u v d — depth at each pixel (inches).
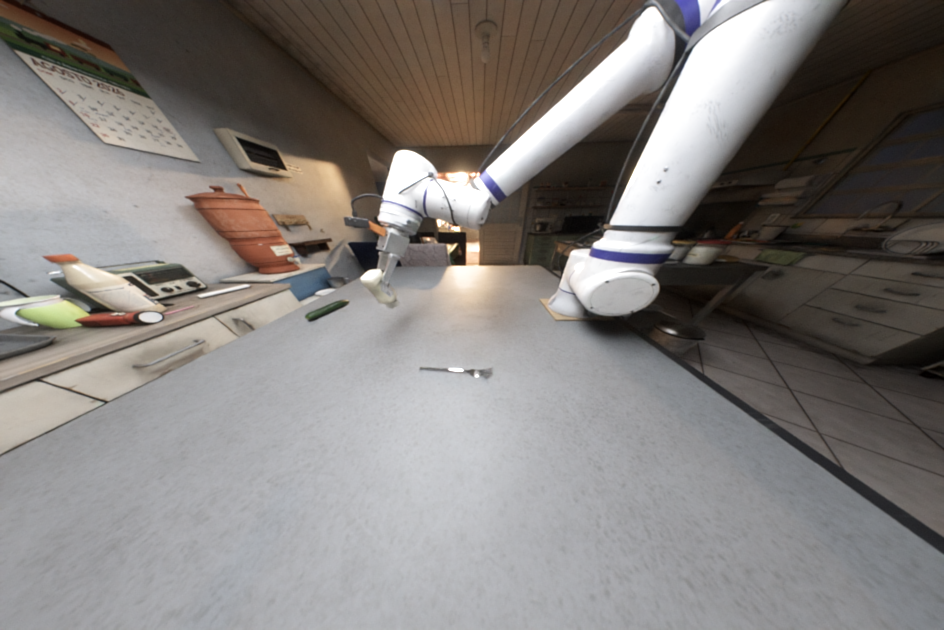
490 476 10.82
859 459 32.40
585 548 8.42
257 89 45.20
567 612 7.06
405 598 7.36
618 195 133.69
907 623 6.79
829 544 8.44
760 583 7.56
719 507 9.55
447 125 92.92
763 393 44.68
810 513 9.32
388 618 6.99
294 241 54.51
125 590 7.59
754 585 7.52
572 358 19.86
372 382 17.23
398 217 17.21
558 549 8.40
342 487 10.45
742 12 8.83
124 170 28.42
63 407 16.46
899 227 56.70
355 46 50.30
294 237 54.50
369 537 8.79
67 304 20.77
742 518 9.20
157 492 10.35
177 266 29.29
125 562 8.22
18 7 21.73
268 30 45.81
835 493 9.98
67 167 24.50
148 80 30.40
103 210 26.86
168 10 32.28
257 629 6.83
